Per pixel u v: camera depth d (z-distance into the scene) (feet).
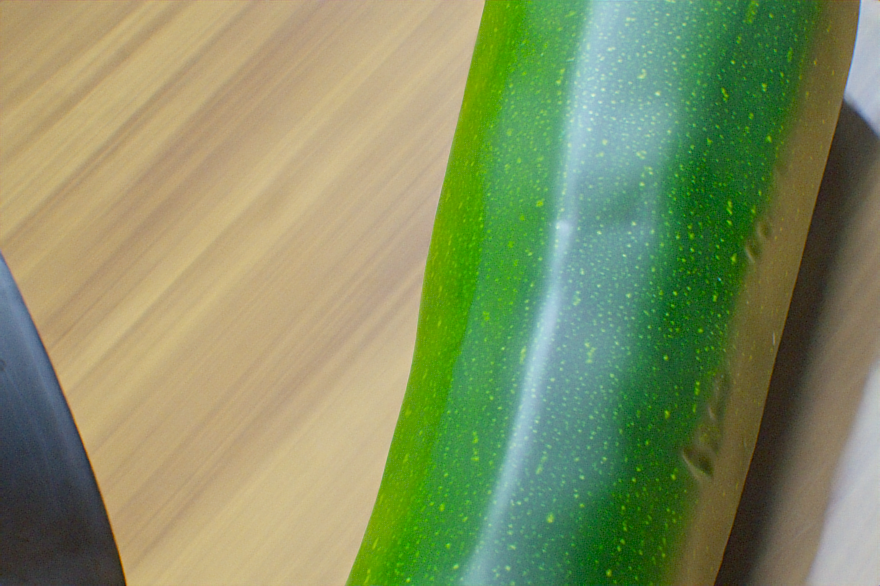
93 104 1.301
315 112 1.181
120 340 1.073
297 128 1.175
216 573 0.897
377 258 1.039
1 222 1.226
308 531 0.895
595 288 0.733
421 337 0.772
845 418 0.821
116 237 1.158
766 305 0.776
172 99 1.264
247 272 1.077
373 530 0.706
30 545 0.453
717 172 0.778
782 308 0.798
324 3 1.285
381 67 1.192
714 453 0.719
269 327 1.029
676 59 0.803
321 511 0.902
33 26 1.434
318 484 0.917
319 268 1.053
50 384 0.442
